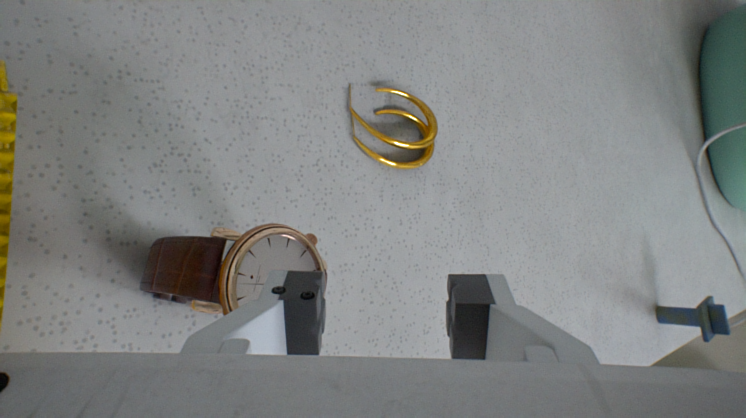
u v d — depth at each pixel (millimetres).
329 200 266
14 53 183
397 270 294
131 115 206
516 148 386
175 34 220
